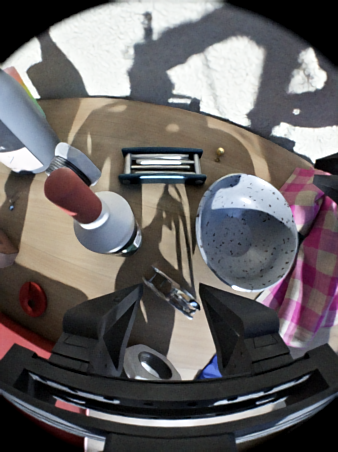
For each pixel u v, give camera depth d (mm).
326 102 116
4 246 125
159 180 162
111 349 83
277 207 139
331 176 93
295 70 102
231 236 159
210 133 192
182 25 95
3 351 113
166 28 101
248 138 197
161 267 155
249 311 69
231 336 89
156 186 171
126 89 201
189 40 112
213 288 115
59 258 149
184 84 178
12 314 129
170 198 169
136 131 184
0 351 112
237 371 58
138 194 168
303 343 126
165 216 165
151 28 102
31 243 148
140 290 131
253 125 212
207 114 222
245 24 76
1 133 87
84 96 218
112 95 215
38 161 143
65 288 143
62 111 187
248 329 59
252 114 193
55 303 139
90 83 190
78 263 150
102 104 193
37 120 109
